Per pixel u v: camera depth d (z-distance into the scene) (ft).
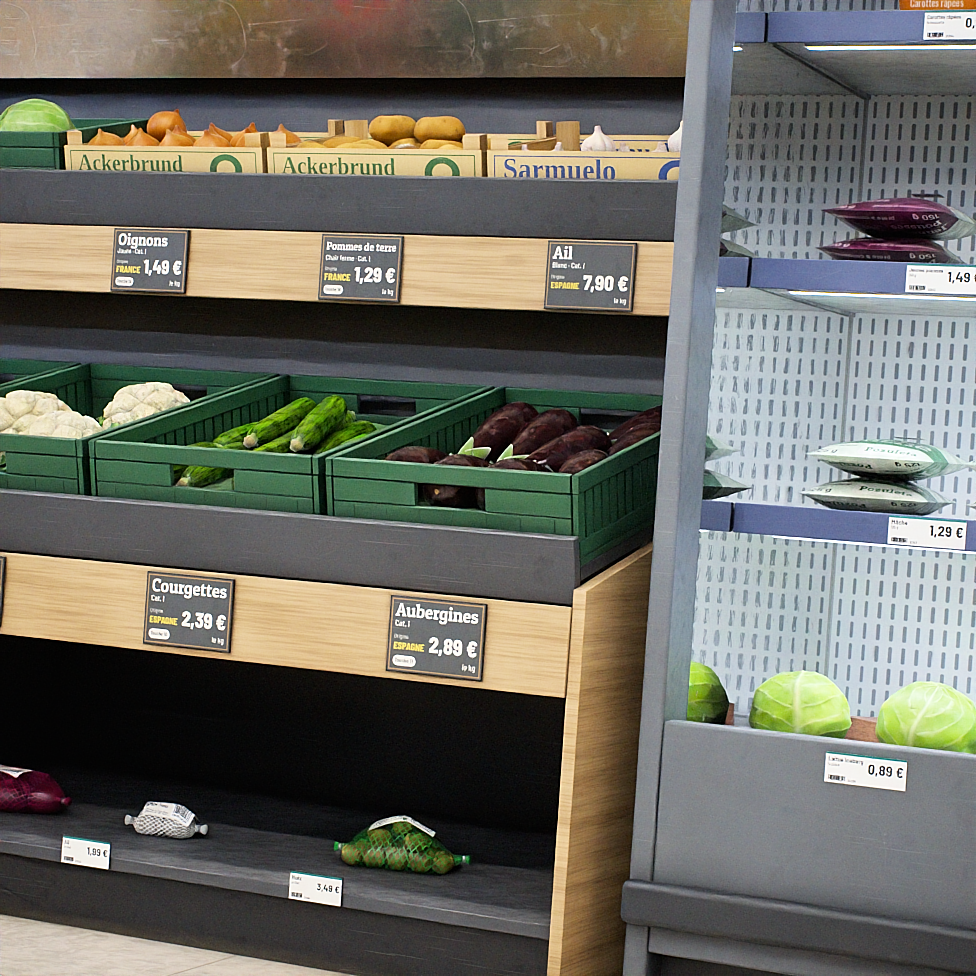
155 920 12.346
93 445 12.369
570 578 11.291
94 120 15.314
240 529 12.009
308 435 12.632
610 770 11.656
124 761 15.585
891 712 11.524
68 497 12.415
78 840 12.455
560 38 13.967
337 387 13.930
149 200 14.063
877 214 11.762
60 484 12.498
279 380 13.967
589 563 11.426
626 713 11.789
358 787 14.877
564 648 11.270
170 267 13.947
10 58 15.591
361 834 13.641
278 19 14.711
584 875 11.455
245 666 15.223
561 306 12.927
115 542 12.345
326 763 14.973
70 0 15.304
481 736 14.537
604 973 11.763
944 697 11.508
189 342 14.623
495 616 11.419
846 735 12.639
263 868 12.358
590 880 11.525
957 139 13.121
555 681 11.286
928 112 13.190
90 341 14.919
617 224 12.862
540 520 11.373
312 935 11.968
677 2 13.622
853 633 13.320
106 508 12.325
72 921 12.555
